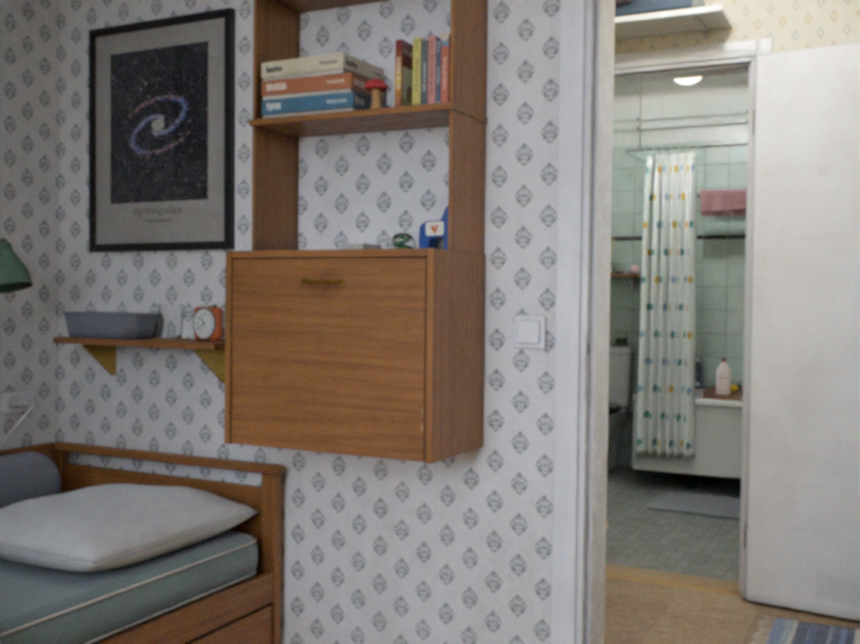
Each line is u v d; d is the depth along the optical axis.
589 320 2.312
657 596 3.675
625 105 6.477
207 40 2.760
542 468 2.346
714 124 6.173
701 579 3.906
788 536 3.519
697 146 5.541
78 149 3.014
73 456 3.044
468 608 2.440
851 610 3.401
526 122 2.351
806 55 3.464
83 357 3.018
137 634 2.168
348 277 2.235
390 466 2.535
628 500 5.426
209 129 2.763
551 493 2.337
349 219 2.579
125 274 2.935
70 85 3.025
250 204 2.723
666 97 6.351
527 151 2.351
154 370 2.890
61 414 3.064
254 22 2.462
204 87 2.768
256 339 2.354
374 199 2.544
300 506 2.663
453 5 2.213
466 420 2.314
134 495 2.478
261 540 2.655
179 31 2.806
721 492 5.684
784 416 3.522
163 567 2.310
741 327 6.158
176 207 2.822
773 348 3.542
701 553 4.308
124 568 2.282
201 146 2.777
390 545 2.538
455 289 2.241
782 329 3.523
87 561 2.111
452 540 2.457
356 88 2.367
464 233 2.290
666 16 3.532
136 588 2.205
